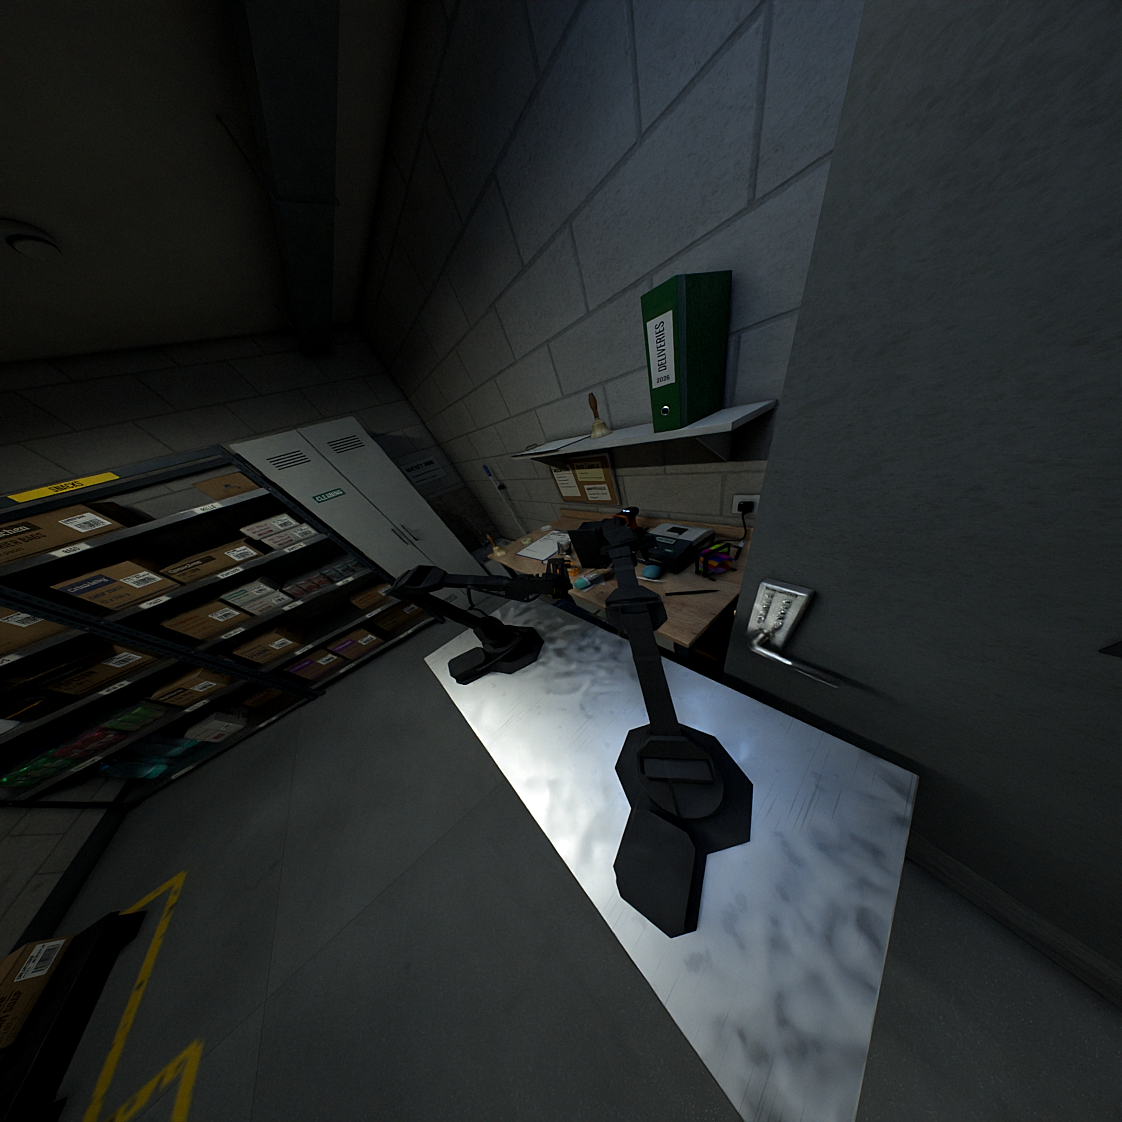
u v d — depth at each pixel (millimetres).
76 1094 791
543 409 1129
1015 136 133
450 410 1649
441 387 1527
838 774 410
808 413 258
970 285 165
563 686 673
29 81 502
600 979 715
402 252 1020
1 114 527
